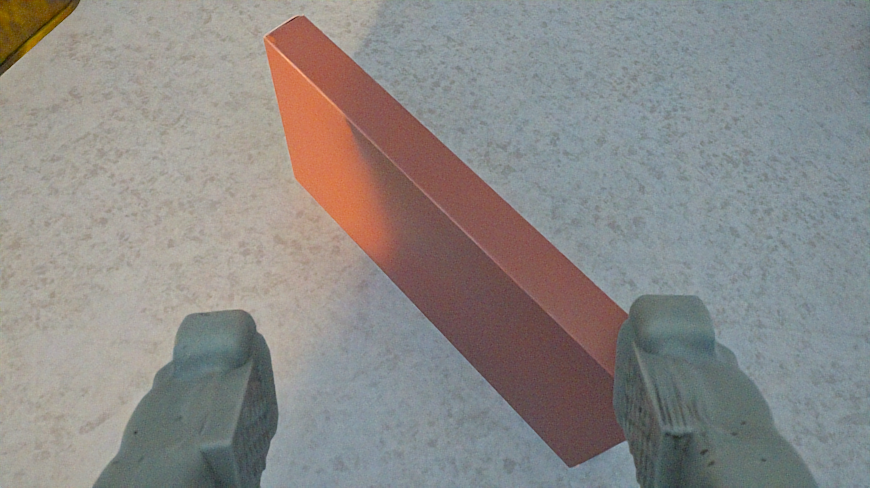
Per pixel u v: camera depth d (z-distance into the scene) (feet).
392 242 0.729
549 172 0.926
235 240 0.838
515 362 0.658
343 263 0.834
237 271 0.817
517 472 0.728
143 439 0.350
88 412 0.723
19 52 0.943
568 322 0.527
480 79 0.999
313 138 0.720
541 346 0.580
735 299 0.852
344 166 0.696
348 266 0.832
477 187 0.582
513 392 0.720
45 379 0.736
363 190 0.696
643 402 0.380
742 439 0.326
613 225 0.892
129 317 0.779
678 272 0.865
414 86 0.982
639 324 0.416
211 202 0.861
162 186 0.867
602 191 0.917
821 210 0.931
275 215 0.859
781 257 0.888
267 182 0.883
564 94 0.997
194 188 0.870
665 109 0.999
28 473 0.689
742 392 0.366
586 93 1.002
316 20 1.032
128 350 0.760
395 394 0.759
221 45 0.992
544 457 0.738
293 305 0.802
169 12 1.017
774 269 0.878
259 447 0.399
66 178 0.862
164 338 0.770
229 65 0.975
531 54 1.032
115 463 0.327
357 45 1.013
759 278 0.870
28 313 0.771
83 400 0.729
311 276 0.822
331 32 1.022
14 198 0.842
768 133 0.992
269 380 0.440
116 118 0.914
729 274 0.869
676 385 0.368
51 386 0.733
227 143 0.908
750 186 0.941
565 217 0.892
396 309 0.809
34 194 0.847
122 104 0.926
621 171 0.936
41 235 0.820
